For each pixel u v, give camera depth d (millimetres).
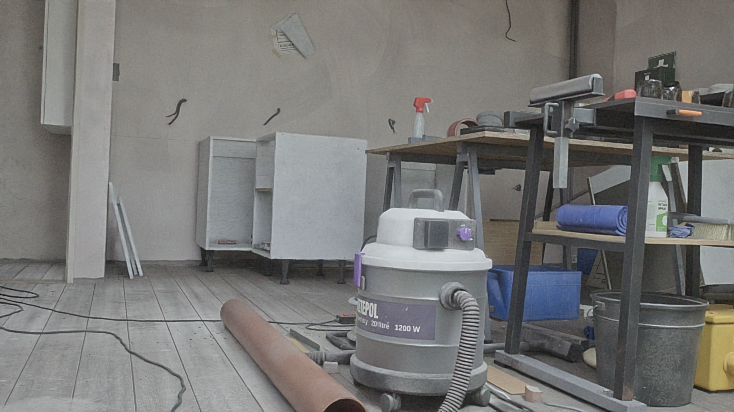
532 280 3014
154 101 4676
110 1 3597
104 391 1681
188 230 4777
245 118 4903
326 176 3960
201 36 4779
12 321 2493
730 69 3951
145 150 4662
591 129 1925
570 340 2428
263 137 4122
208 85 4804
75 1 3819
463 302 1517
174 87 4721
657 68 4279
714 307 2080
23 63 4382
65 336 2284
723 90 3805
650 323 1742
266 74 4950
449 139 2628
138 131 4643
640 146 1674
